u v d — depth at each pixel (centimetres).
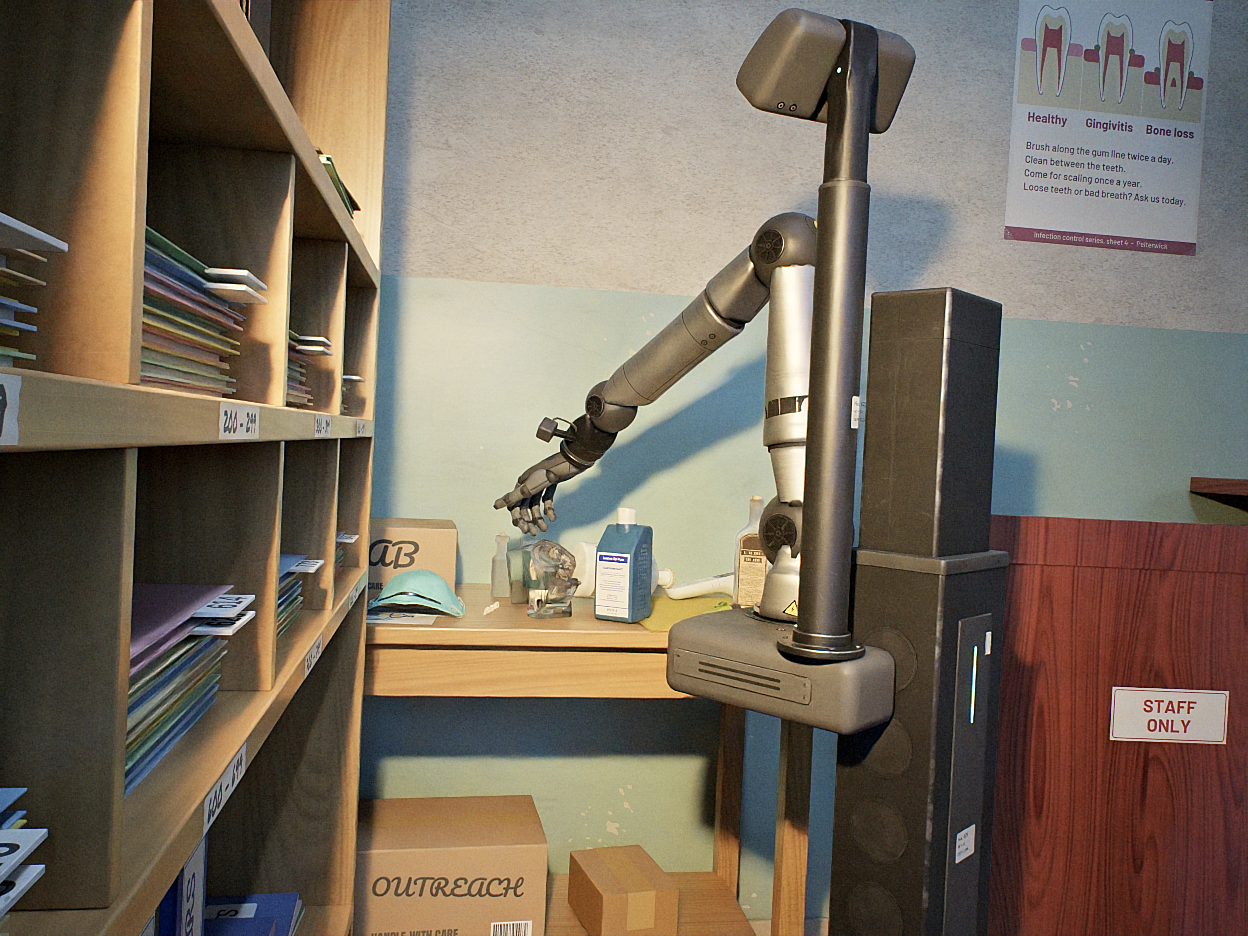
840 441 102.3
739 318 132.1
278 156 59.7
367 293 115.5
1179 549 170.2
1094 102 203.6
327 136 114.3
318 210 75.4
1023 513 204.0
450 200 185.4
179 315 49.0
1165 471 208.5
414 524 167.2
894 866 106.9
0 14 31.7
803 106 105.8
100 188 32.3
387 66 115.3
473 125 185.6
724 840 188.9
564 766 191.5
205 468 59.6
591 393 144.8
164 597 53.8
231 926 87.1
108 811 32.9
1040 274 203.1
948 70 199.0
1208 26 207.0
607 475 191.2
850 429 102.7
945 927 107.5
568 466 149.6
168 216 58.9
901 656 106.7
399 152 183.8
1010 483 203.4
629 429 191.5
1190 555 170.3
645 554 154.2
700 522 194.1
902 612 106.7
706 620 119.3
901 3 197.2
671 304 192.1
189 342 49.2
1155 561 170.1
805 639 103.2
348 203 103.2
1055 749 170.4
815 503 103.1
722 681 110.6
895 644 107.1
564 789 191.6
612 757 192.8
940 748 105.1
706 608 169.1
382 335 184.3
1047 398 204.1
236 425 46.1
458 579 187.5
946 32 198.7
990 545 168.7
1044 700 170.1
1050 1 201.7
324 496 87.7
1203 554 170.4
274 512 60.3
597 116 189.0
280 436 57.6
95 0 32.1
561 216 188.5
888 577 107.8
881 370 110.4
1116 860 171.3
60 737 32.6
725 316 130.2
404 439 185.4
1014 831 170.4
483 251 186.5
